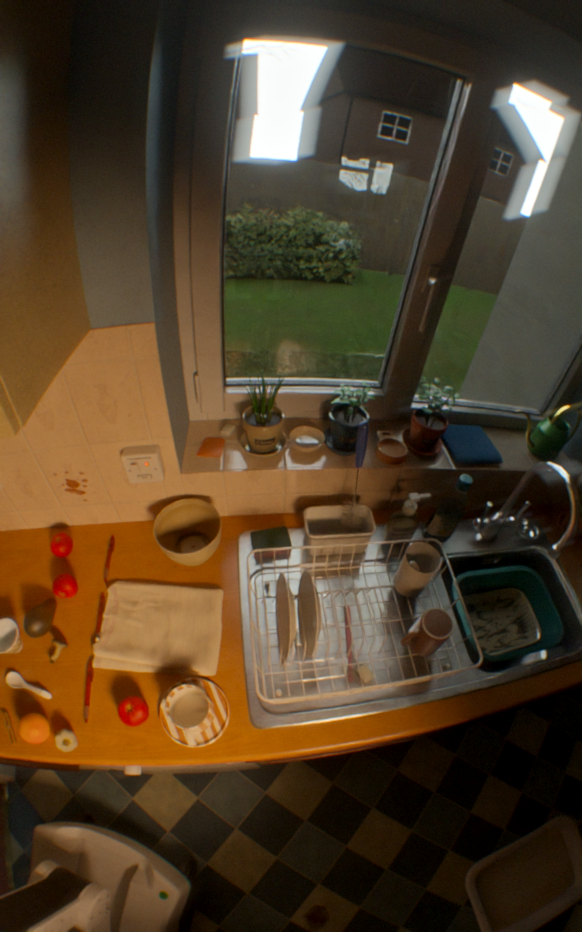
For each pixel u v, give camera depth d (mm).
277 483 922
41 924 350
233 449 904
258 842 1170
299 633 803
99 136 260
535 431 1108
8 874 751
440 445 1030
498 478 1079
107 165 302
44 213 271
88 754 567
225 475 862
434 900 1101
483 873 1130
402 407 1059
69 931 543
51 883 511
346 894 1088
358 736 711
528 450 1145
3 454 625
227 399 895
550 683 846
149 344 560
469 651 980
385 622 887
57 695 616
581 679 865
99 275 437
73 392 581
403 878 1156
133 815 1115
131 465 718
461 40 289
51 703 602
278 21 234
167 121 335
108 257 419
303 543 970
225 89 331
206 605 807
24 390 334
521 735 1613
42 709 588
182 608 796
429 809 1356
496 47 294
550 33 195
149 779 1225
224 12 197
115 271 442
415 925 1024
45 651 662
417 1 199
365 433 797
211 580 862
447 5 196
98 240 391
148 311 517
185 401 873
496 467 1051
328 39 285
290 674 772
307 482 942
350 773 1413
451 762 1498
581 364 1010
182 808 1188
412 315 802
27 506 764
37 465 682
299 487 951
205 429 933
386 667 794
